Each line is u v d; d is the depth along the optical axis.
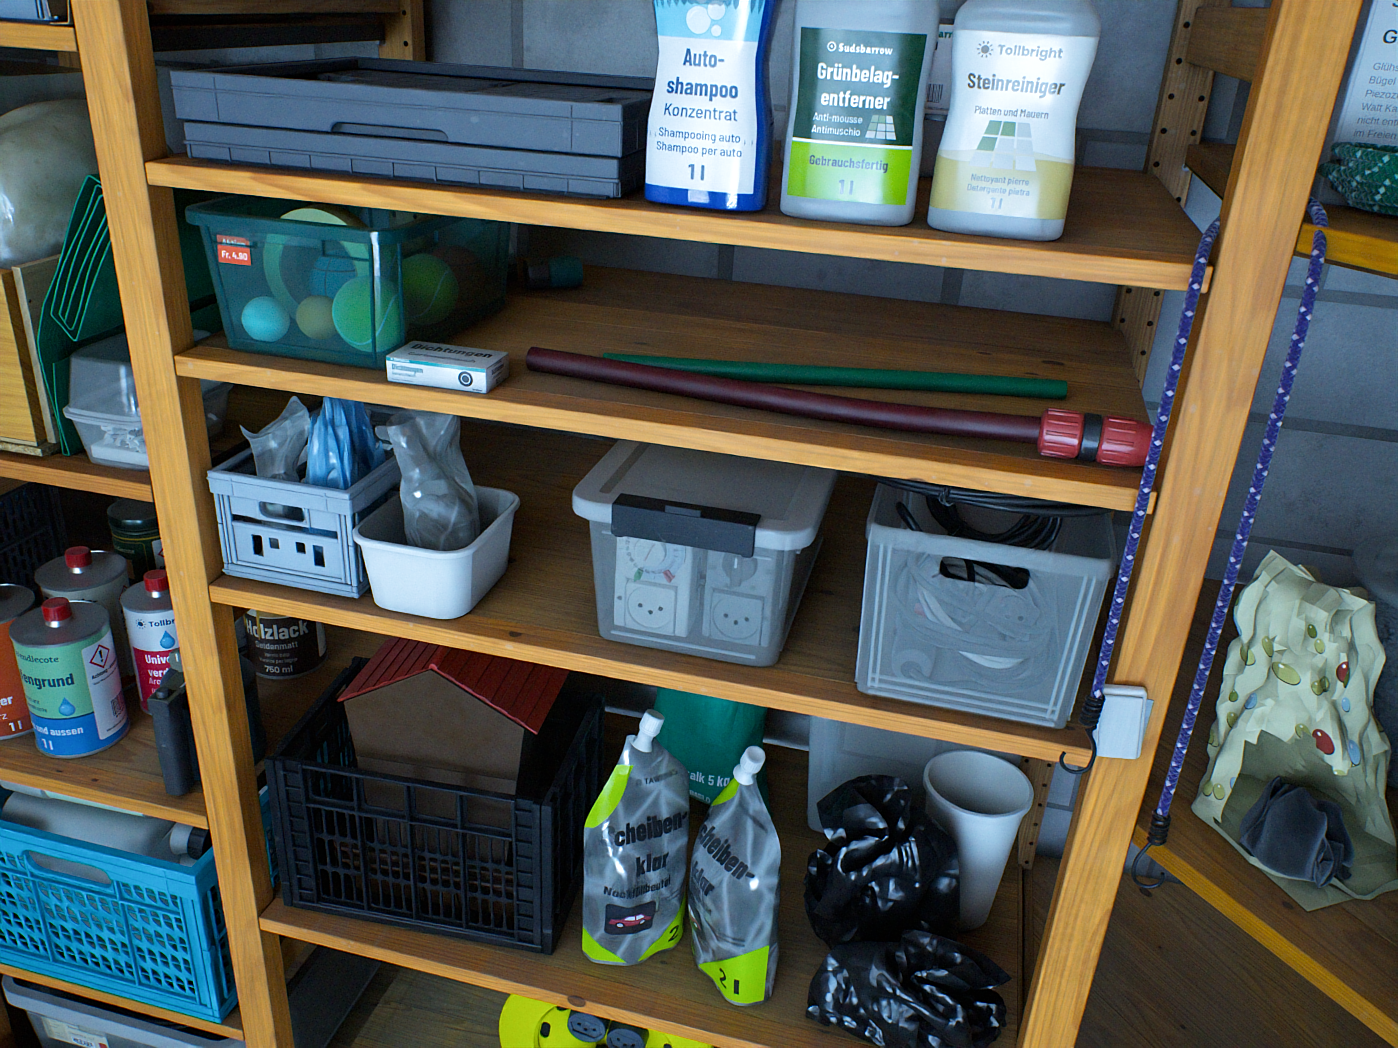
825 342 1.112
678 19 0.776
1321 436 1.264
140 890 1.292
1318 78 0.679
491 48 1.326
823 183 0.801
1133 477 0.829
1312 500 1.295
